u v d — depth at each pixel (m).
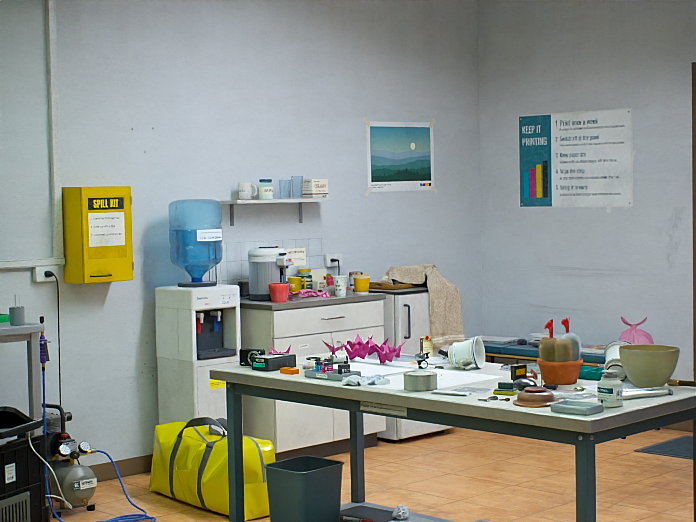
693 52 7.246
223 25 6.875
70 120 6.229
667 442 7.066
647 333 7.339
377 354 4.515
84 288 6.307
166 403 6.498
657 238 7.473
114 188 6.197
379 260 7.754
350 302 6.882
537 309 8.118
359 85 7.601
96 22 6.320
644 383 3.851
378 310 7.041
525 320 8.190
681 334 7.392
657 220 7.467
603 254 7.744
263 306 6.539
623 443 7.087
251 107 7.025
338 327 6.831
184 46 6.698
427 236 8.050
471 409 3.660
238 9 6.945
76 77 6.247
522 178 8.144
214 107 6.846
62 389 6.233
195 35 6.746
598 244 7.766
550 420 3.463
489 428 3.677
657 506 5.676
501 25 8.207
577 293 7.894
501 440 7.241
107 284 6.400
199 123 6.778
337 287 6.889
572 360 3.999
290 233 7.246
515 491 6.011
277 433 6.546
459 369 4.371
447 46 8.141
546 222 8.034
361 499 4.944
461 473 6.416
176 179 6.682
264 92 7.087
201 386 6.360
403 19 7.852
